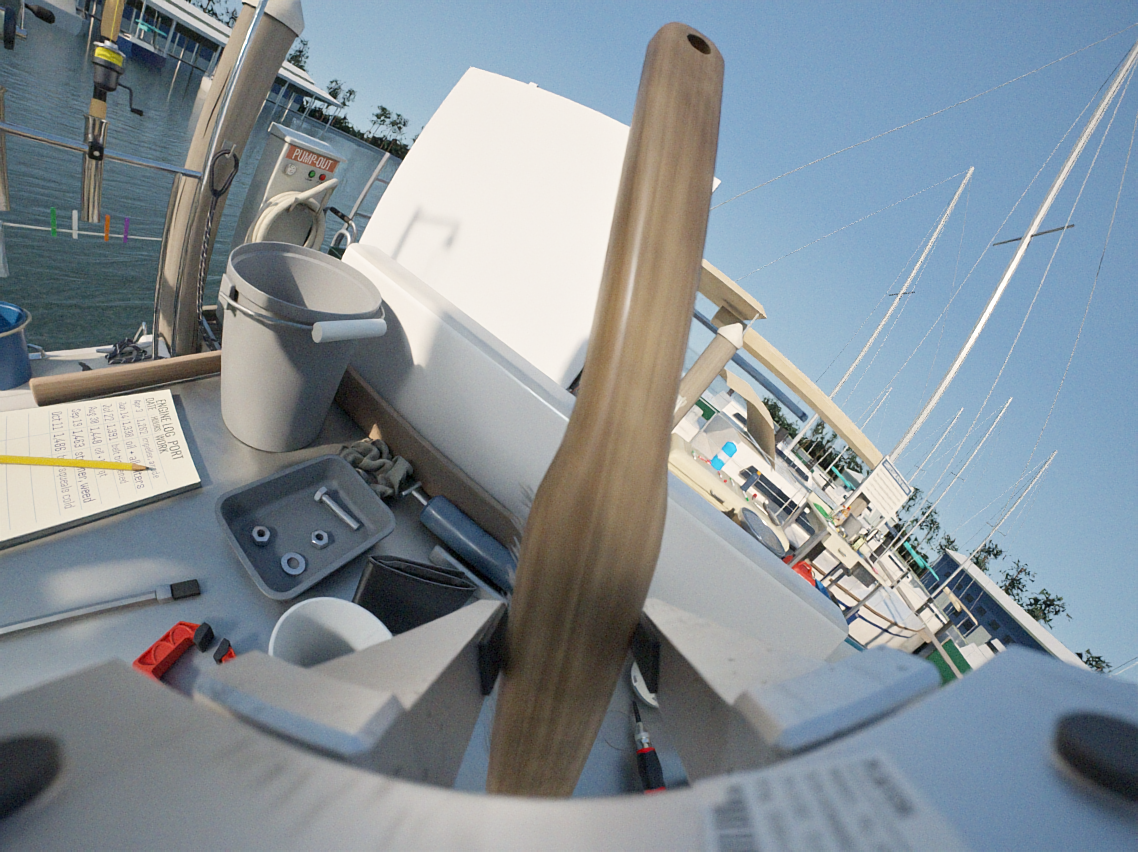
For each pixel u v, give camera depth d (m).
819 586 2.727
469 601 0.348
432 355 0.416
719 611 0.408
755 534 1.833
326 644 0.181
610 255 0.069
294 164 1.011
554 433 0.401
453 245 1.133
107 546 0.116
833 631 0.375
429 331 0.409
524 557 0.069
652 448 0.069
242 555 0.187
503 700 0.069
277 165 0.943
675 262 0.066
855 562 2.229
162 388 0.231
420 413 0.440
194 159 0.653
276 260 0.298
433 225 1.127
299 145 0.946
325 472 0.332
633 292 0.064
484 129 0.990
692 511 0.390
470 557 0.374
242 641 0.160
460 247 1.130
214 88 0.549
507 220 1.073
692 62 0.061
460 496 0.423
